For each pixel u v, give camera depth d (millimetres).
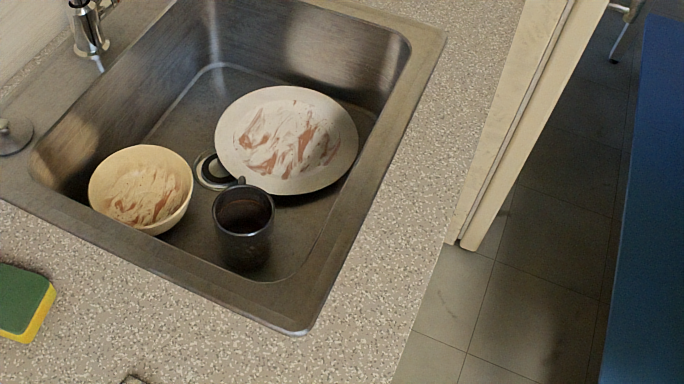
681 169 1563
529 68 1119
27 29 822
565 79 1100
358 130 979
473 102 783
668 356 1238
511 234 1710
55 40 869
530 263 1649
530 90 1169
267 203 792
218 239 788
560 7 999
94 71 821
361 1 920
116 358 572
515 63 1126
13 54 815
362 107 1006
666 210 1479
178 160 867
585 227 1721
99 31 821
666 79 1787
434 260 637
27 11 809
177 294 615
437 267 1646
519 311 1559
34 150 737
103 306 606
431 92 795
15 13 789
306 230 861
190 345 580
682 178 1543
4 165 719
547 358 1476
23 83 806
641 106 1712
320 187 886
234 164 916
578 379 1440
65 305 606
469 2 920
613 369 1224
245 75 1062
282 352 575
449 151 731
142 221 865
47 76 817
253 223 858
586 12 982
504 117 1235
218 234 774
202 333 588
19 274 593
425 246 648
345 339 583
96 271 631
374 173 706
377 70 938
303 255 836
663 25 1956
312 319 593
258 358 572
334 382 556
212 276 625
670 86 1767
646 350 1248
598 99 2053
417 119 765
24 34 820
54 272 630
